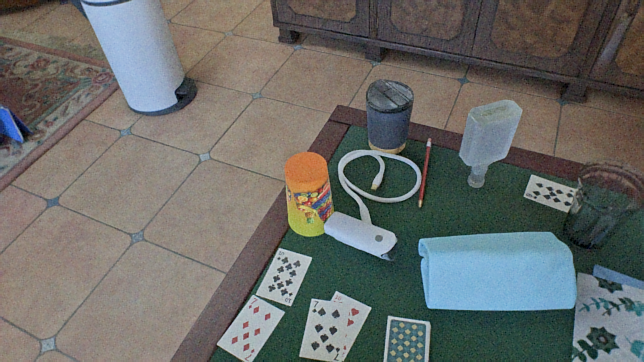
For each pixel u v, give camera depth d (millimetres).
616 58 1812
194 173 1888
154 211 1765
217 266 1580
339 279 699
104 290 1544
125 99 2264
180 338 1413
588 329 616
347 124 939
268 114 2111
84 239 1695
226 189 1817
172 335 1421
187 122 2111
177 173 1894
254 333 649
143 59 1957
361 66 2319
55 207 1812
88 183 1889
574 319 631
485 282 623
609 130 1901
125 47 1898
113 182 1884
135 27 1852
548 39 1877
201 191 1818
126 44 1888
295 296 684
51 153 2031
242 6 2833
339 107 972
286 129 2034
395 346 617
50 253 1661
